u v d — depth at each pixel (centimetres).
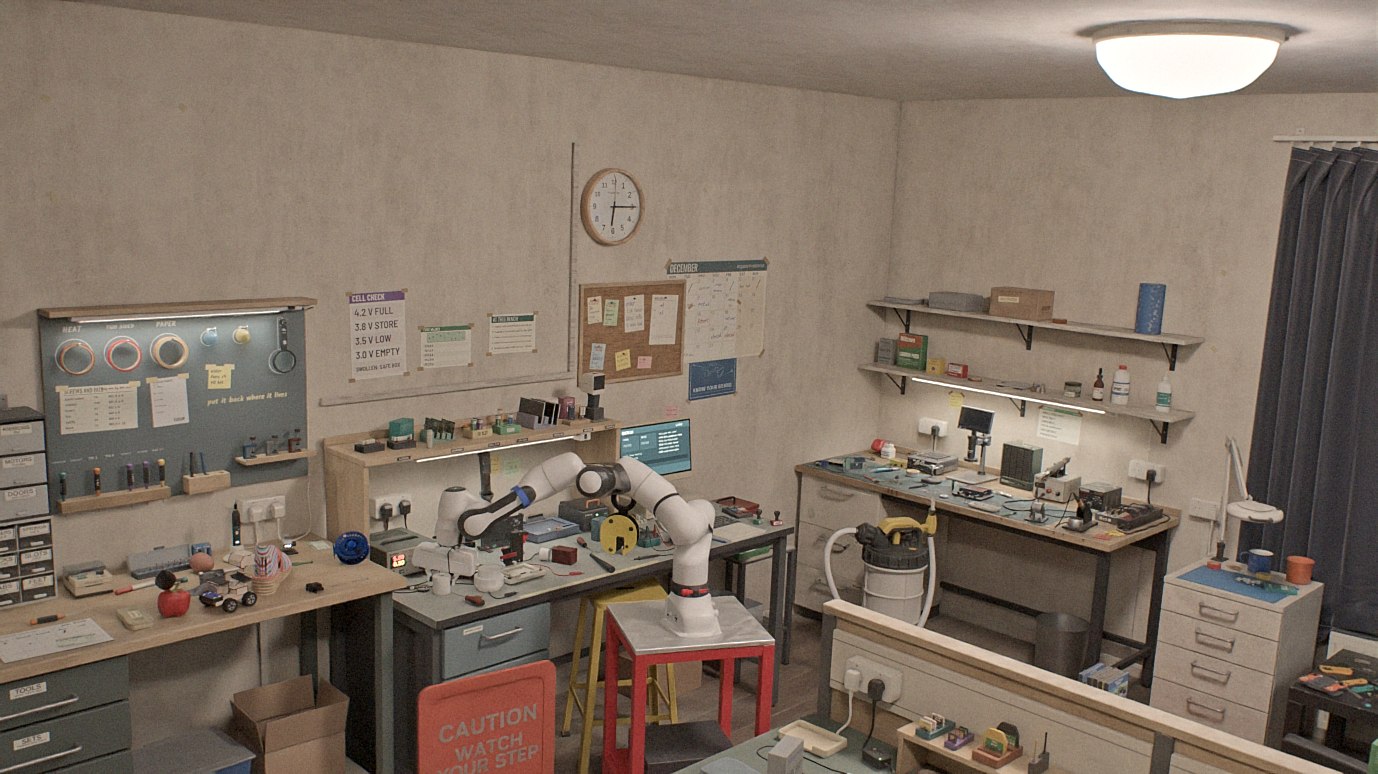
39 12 325.4
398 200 410.4
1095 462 542.6
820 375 586.5
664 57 421.7
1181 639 458.2
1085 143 529.9
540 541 443.6
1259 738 441.3
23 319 335.0
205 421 374.1
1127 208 519.6
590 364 481.3
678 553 378.8
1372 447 450.8
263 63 370.3
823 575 579.4
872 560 505.4
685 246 508.7
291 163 381.8
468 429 425.9
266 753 366.8
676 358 514.6
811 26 319.4
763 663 372.8
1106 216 526.6
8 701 294.5
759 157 531.4
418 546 385.1
